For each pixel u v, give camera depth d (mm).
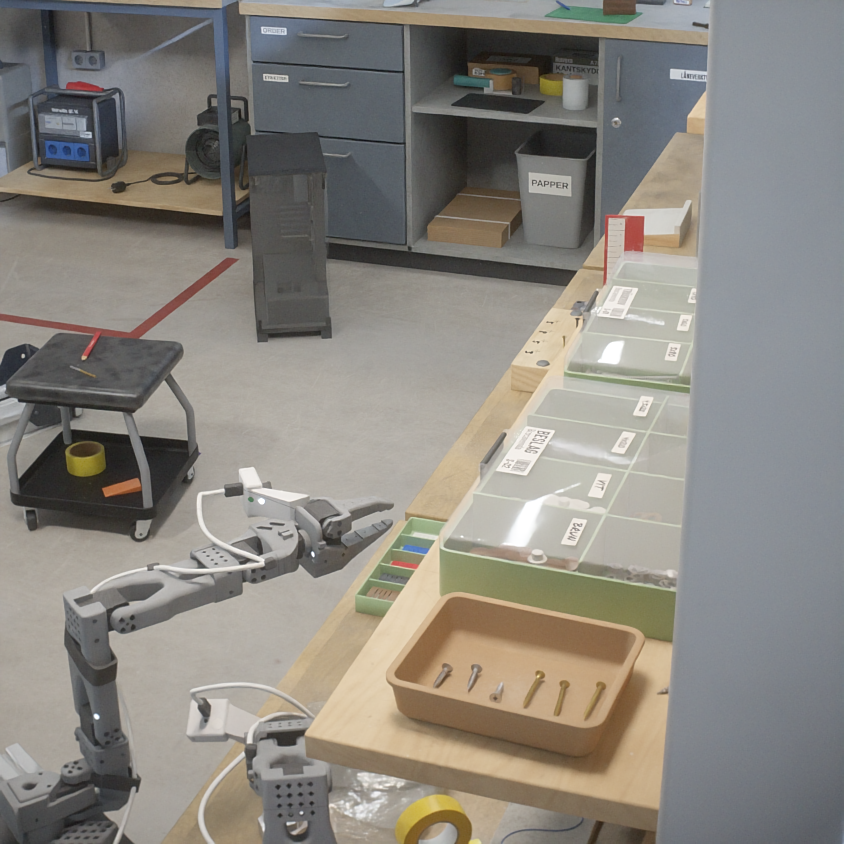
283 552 1485
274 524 1533
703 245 699
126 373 3749
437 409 4441
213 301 5217
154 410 4465
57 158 6055
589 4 5136
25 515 3829
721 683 771
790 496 724
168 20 6127
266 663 3317
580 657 1143
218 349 4854
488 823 1551
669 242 3074
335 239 5474
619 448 1337
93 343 3900
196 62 6145
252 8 5257
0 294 5308
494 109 5146
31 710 3163
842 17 643
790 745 769
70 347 3896
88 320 5084
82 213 6076
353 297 5228
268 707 1740
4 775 1565
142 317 5100
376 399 4508
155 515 3749
